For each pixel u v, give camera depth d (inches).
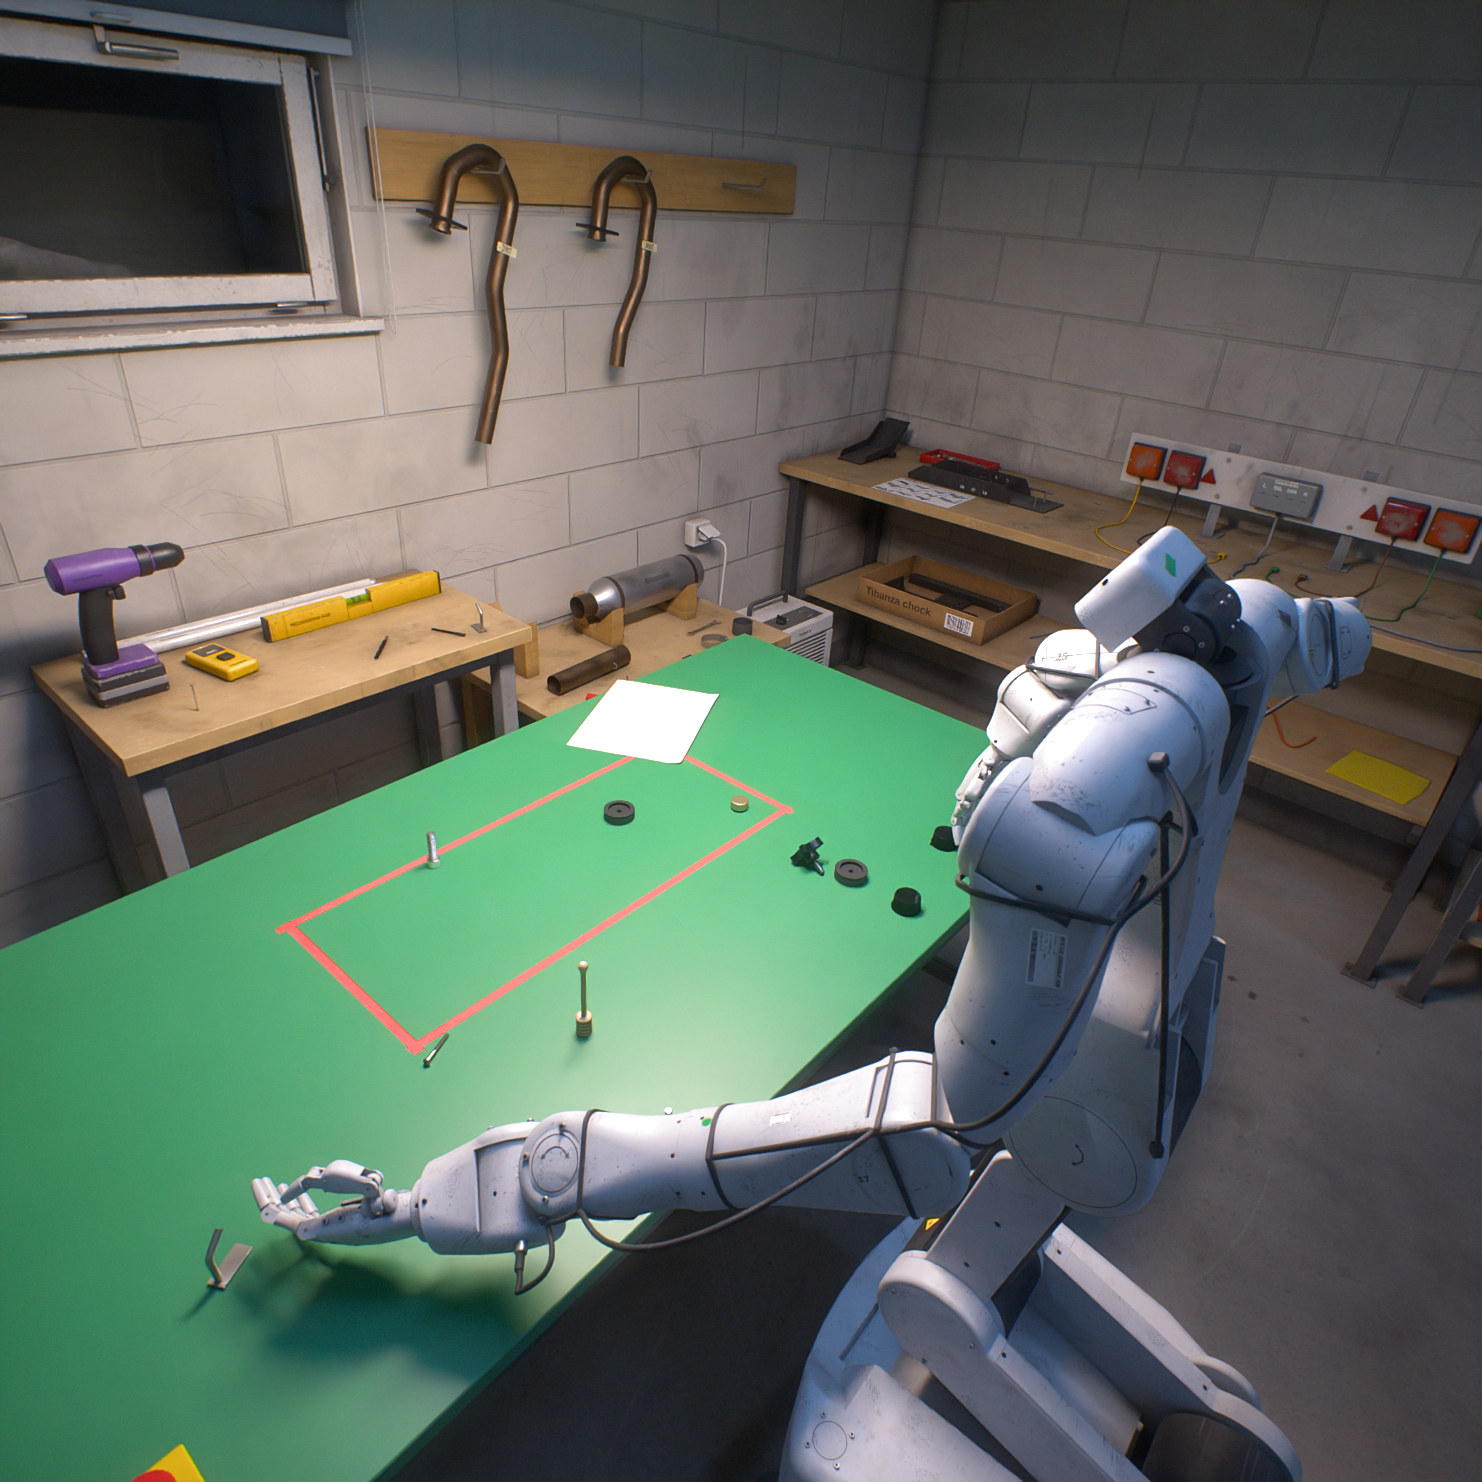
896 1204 28.10
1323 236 97.07
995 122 114.21
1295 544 107.59
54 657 70.13
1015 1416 44.36
